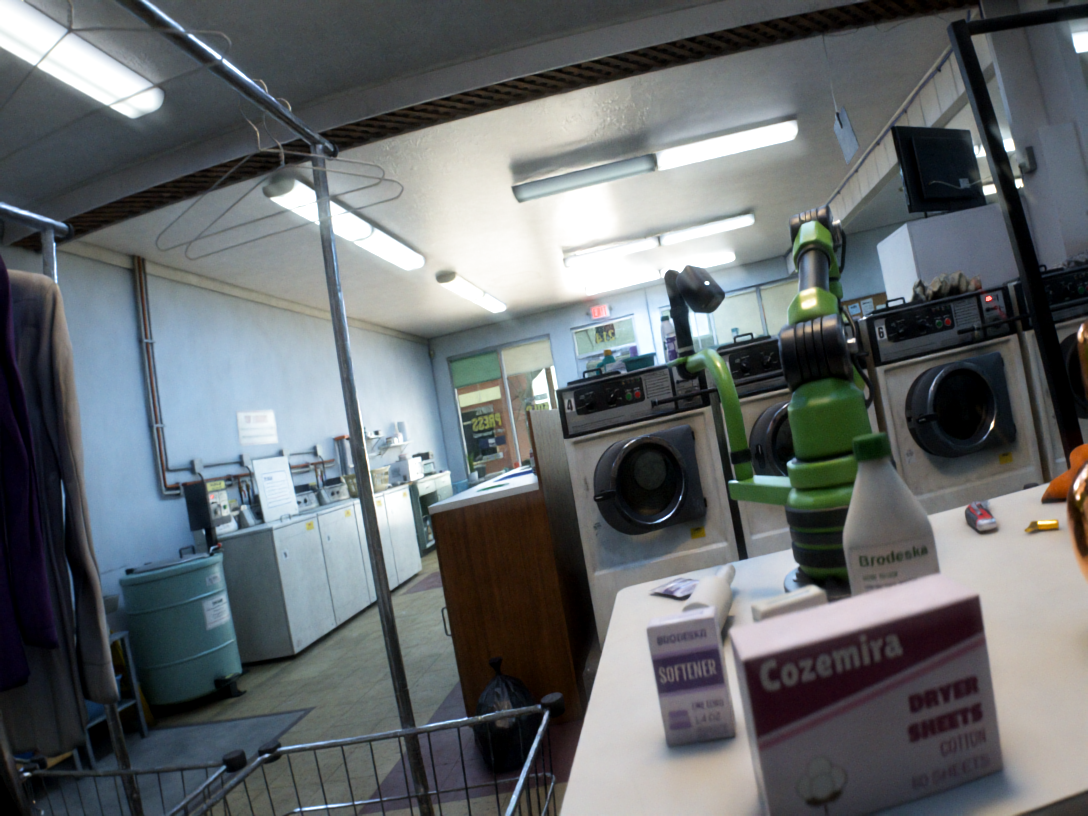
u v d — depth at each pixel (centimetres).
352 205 495.7
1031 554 79.0
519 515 279.3
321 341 758.8
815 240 89.1
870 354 282.2
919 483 275.1
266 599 463.7
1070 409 144.0
